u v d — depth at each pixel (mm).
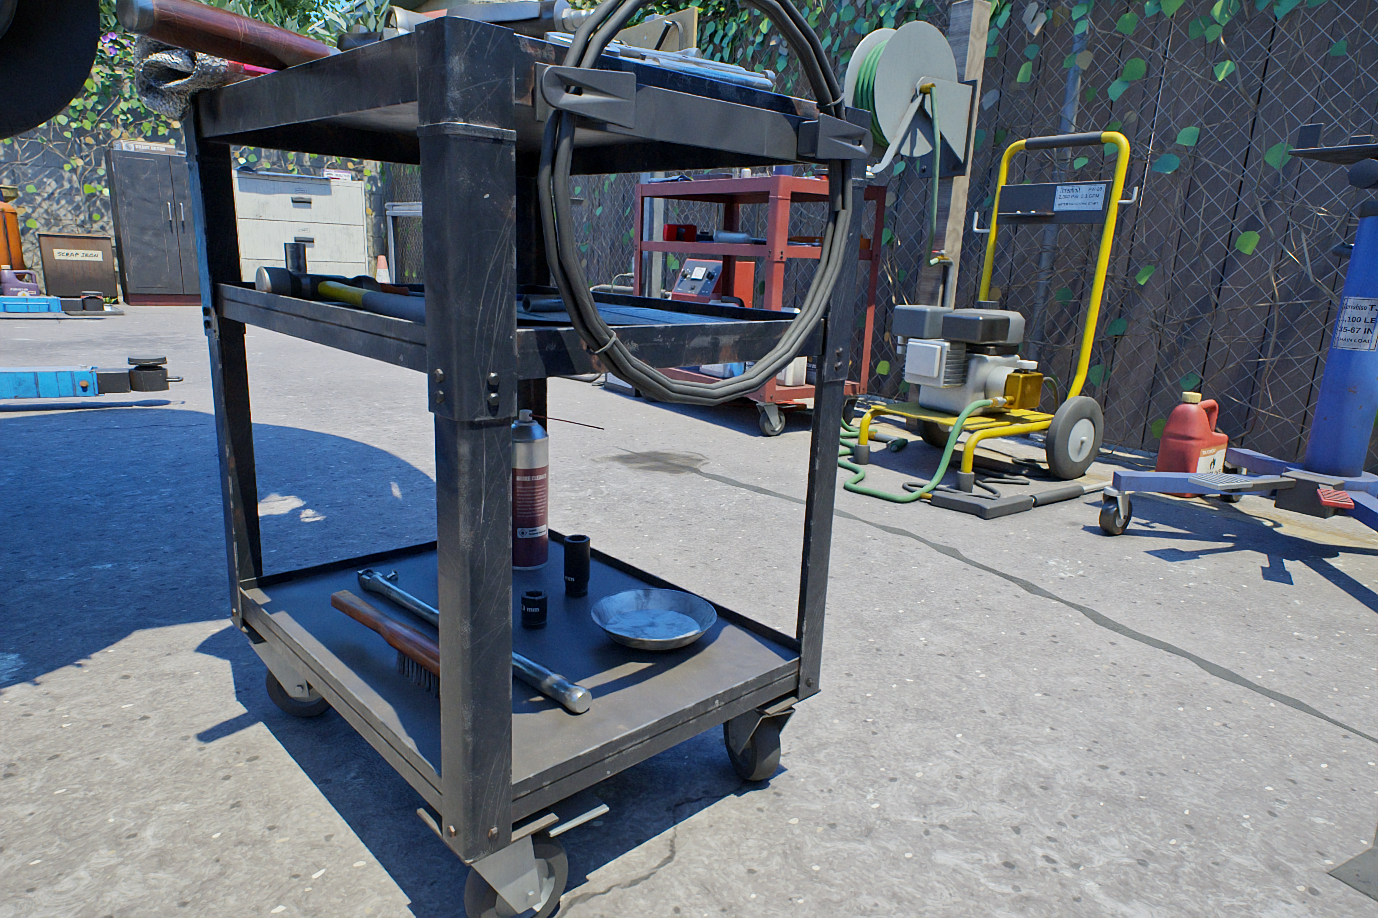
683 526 2031
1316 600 1753
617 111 626
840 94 795
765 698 960
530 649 1012
